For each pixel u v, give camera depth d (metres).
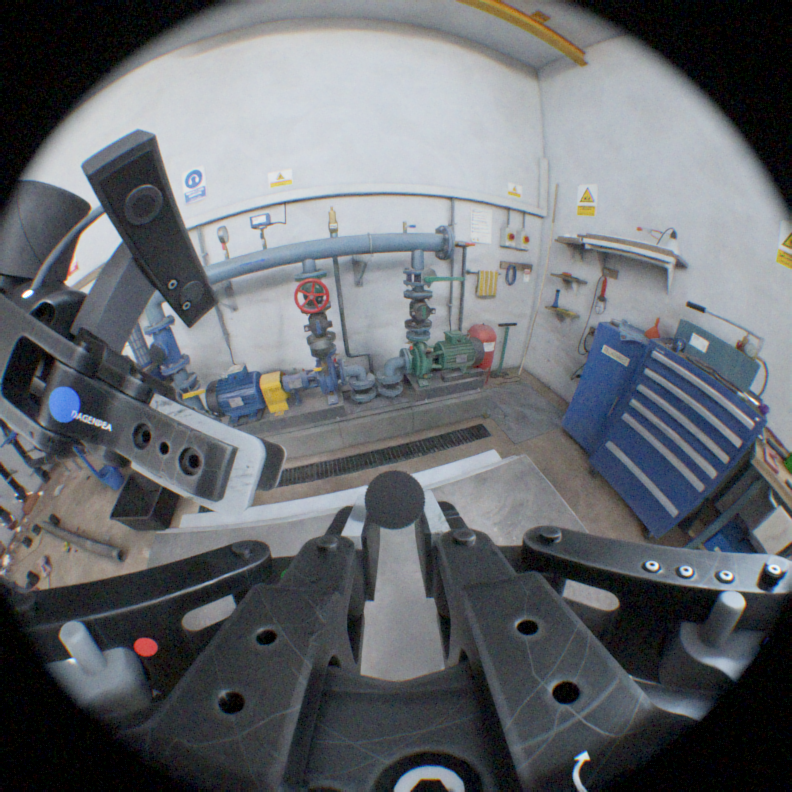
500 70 0.630
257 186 0.995
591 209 1.087
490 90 0.781
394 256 1.545
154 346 0.921
